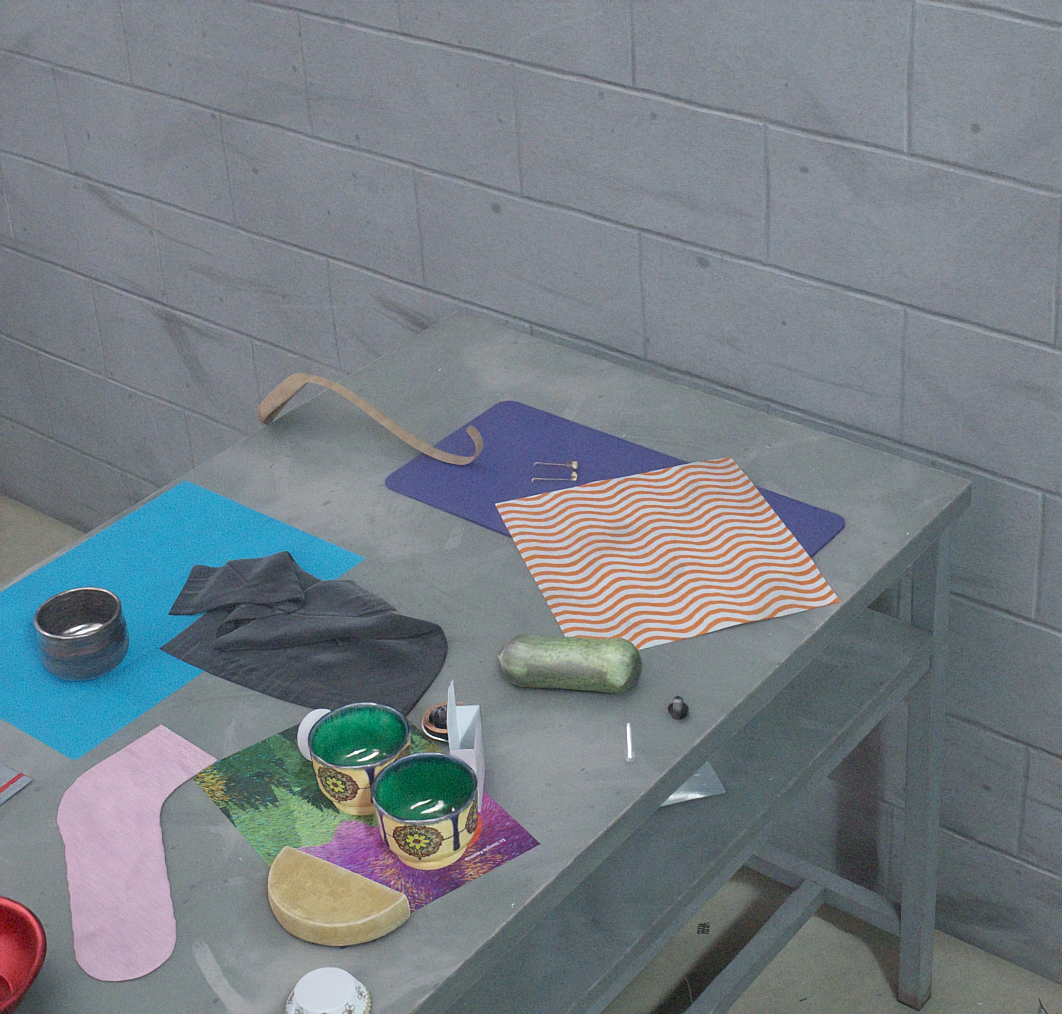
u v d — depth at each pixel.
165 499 2.397
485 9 2.689
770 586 2.202
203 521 2.353
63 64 3.295
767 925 2.699
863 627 2.467
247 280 3.230
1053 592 2.514
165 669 2.104
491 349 2.706
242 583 2.212
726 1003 2.595
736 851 2.149
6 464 3.926
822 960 2.837
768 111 2.478
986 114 2.297
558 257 2.793
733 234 2.590
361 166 2.959
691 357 2.720
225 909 1.791
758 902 2.942
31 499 3.922
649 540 2.288
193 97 3.127
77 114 3.327
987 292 2.393
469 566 2.260
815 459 2.440
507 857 1.844
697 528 2.307
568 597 2.201
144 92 3.196
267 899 1.802
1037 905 2.746
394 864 1.839
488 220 2.846
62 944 1.755
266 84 3.013
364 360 3.134
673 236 2.652
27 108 3.406
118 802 1.918
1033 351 2.388
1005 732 2.654
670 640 2.128
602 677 2.031
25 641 2.152
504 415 2.545
